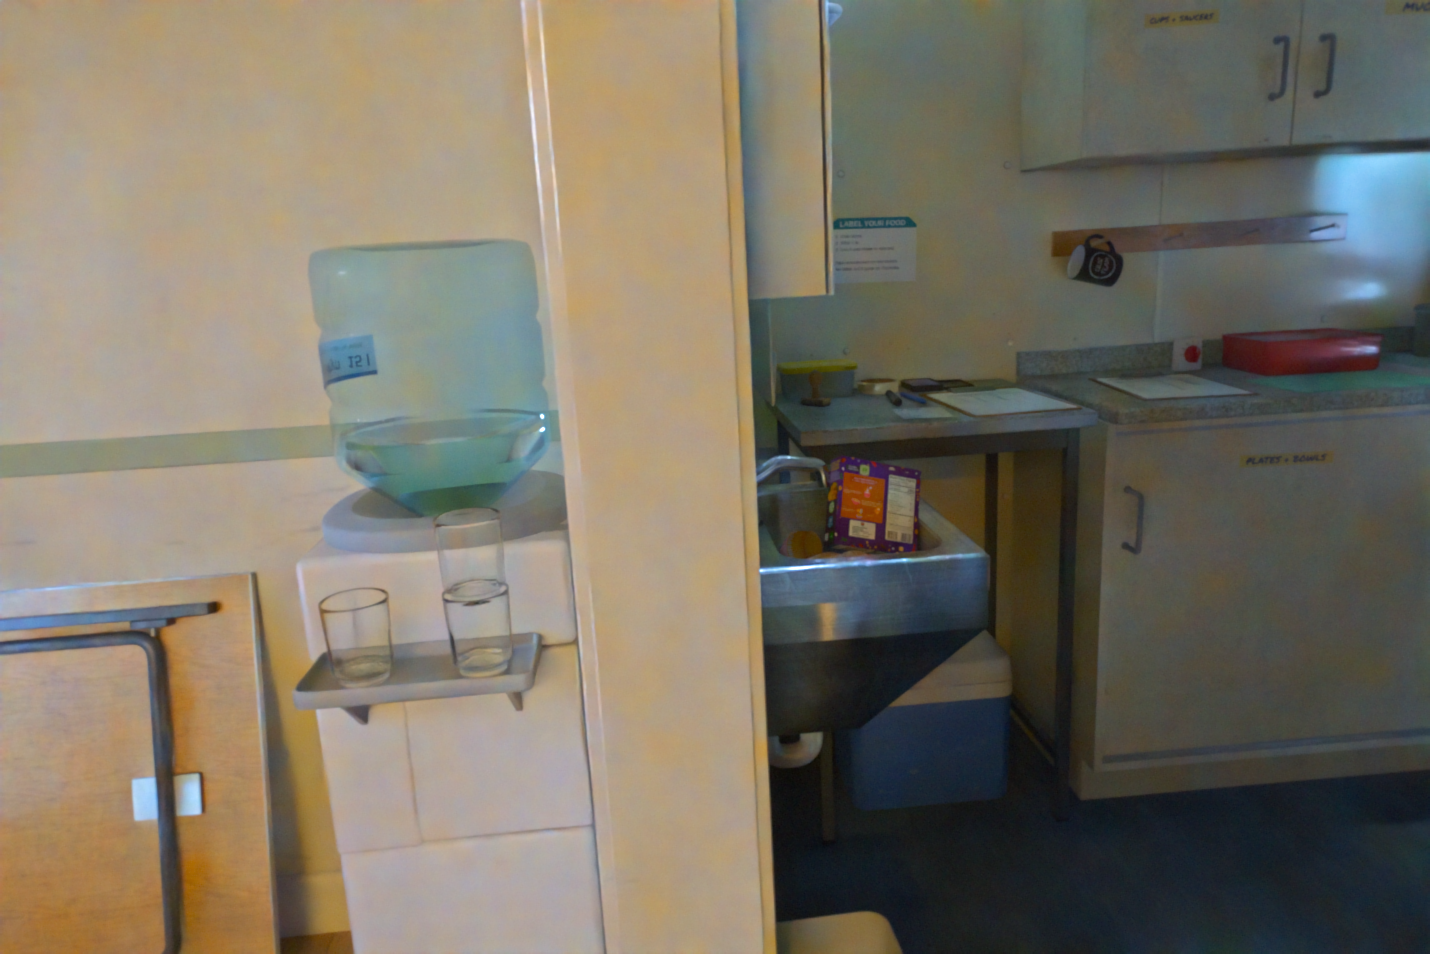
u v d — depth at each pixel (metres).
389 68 1.587
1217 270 2.398
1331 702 2.172
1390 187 2.389
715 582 0.776
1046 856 2.019
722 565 0.773
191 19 1.548
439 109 1.607
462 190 1.638
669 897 0.836
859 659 1.285
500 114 1.617
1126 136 1.972
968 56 2.235
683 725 0.801
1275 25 1.948
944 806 2.211
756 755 0.820
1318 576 2.100
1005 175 2.302
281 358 1.674
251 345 1.665
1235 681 2.140
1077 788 2.223
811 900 1.922
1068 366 2.398
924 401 2.079
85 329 1.637
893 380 2.293
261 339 1.664
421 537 1.122
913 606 1.263
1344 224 2.378
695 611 0.780
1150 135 1.975
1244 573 2.084
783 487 1.653
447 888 1.222
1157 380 2.203
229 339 1.660
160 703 1.695
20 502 1.691
